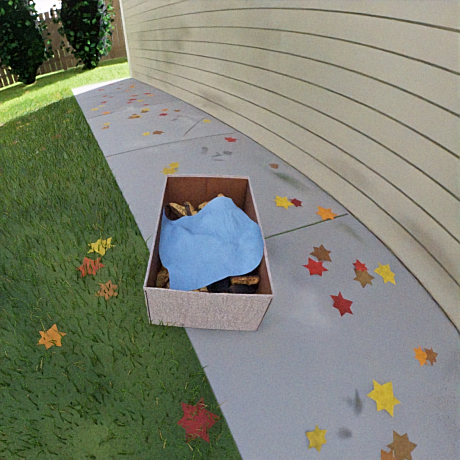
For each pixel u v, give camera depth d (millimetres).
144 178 1278
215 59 1472
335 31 631
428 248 639
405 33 404
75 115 2253
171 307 667
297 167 1218
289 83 1010
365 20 497
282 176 1191
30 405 634
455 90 358
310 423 521
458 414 404
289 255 860
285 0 739
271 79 1109
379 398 508
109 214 1112
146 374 663
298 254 858
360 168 844
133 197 1177
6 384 658
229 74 1417
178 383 638
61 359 714
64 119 2061
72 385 662
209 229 839
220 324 694
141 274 879
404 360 553
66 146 1714
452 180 480
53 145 1772
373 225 873
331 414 522
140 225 1043
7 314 835
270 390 592
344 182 955
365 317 666
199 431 549
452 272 557
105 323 775
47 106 2779
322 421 517
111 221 1079
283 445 503
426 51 378
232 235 789
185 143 1516
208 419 568
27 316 805
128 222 1061
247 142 1474
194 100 2005
